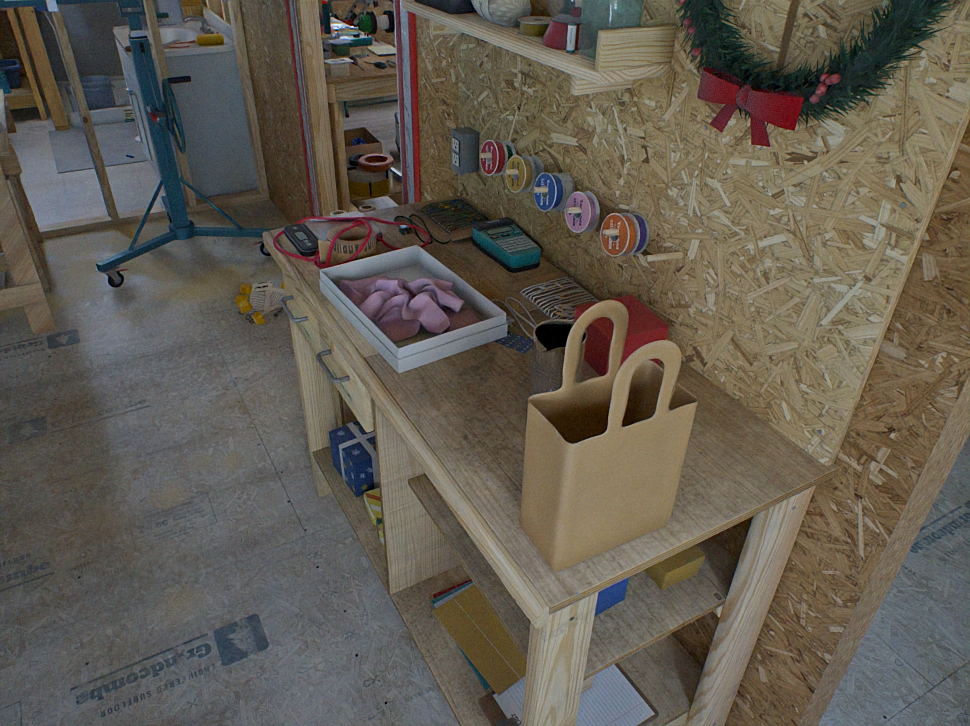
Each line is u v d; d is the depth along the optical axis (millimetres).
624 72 1184
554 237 1681
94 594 2007
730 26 1061
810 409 1161
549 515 945
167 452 2485
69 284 3423
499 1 1420
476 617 1707
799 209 1080
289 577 2066
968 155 878
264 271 3570
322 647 1886
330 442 2103
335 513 2270
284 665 1843
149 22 3570
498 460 1160
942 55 852
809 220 1070
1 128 2879
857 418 1116
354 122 5577
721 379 1321
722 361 1306
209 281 3473
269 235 1824
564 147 1554
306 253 1725
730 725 1622
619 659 1263
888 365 1046
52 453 2469
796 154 1059
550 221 1678
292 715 1736
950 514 2318
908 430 1045
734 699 1584
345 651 1878
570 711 1177
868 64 867
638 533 1020
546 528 964
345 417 2305
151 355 2959
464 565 1420
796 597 1334
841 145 994
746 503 1093
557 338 1268
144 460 2450
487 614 1712
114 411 2660
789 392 1189
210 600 1998
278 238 1811
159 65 3682
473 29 1459
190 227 3600
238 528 2212
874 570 1166
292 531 2207
